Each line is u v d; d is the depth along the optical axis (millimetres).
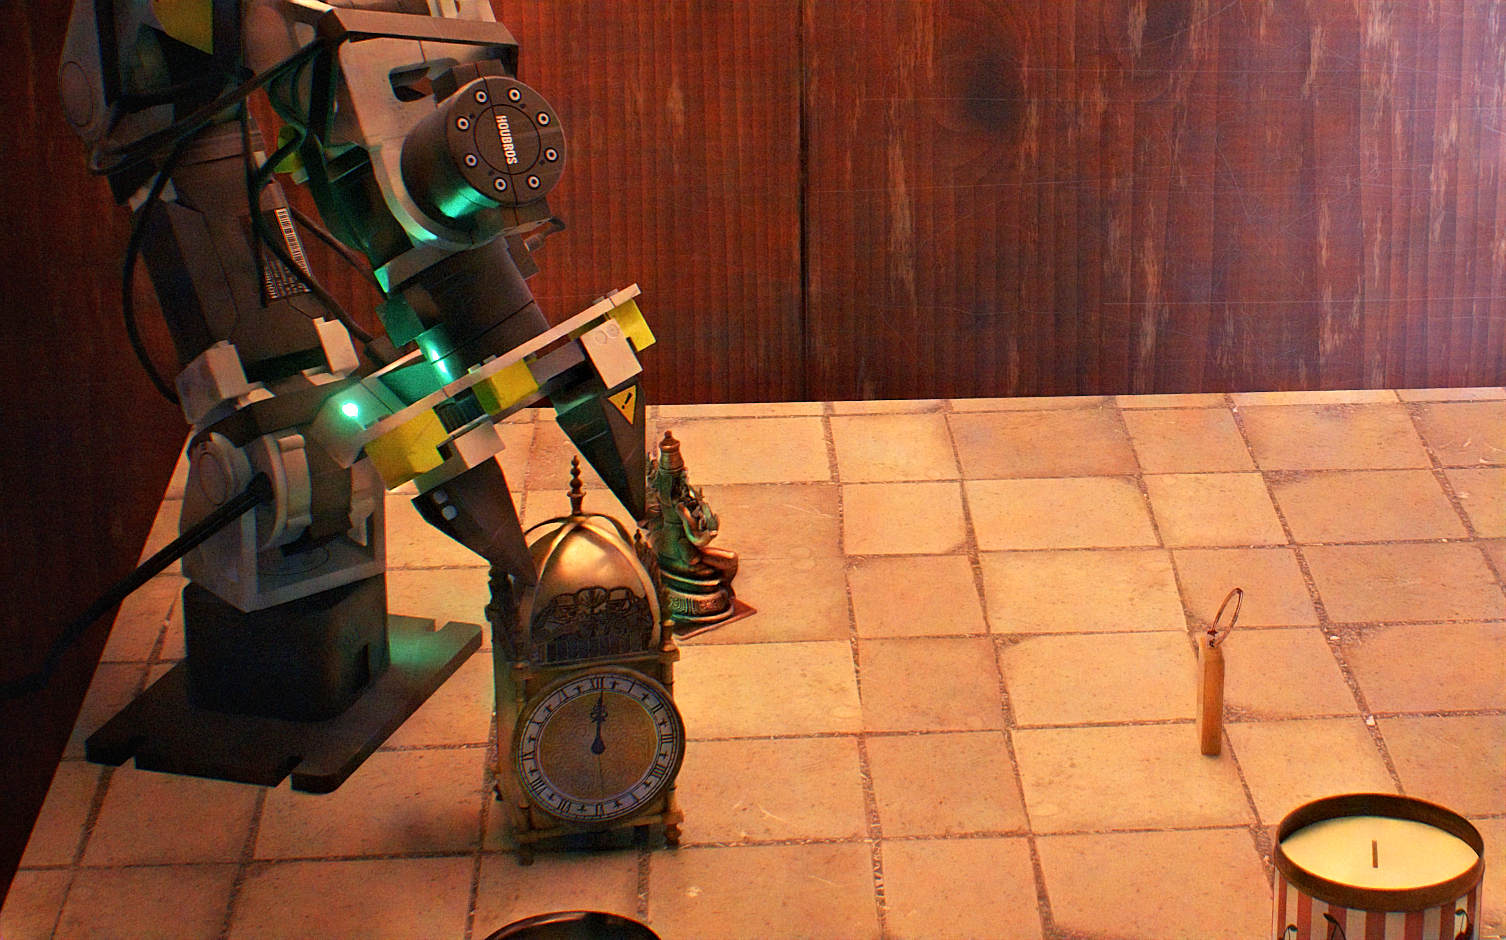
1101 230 2199
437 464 1448
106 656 1731
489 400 1479
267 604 1627
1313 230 2219
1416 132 2208
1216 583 1846
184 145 1535
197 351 1620
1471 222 2233
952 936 1475
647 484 1968
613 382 1532
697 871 1526
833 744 1651
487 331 1487
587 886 1511
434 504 1494
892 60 2145
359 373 2159
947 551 1882
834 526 1913
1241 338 2236
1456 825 1487
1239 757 1646
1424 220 2228
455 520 1490
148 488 2163
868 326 2197
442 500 1485
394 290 1493
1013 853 1548
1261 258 2220
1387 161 2212
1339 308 2239
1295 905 1442
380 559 1666
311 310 1643
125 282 1564
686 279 2170
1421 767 1639
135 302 2125
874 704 1694
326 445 1519
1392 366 2257
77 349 2129
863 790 1605
